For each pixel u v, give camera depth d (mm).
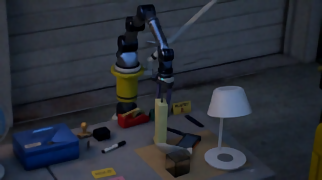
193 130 3782
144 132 3745
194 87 5858
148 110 5502
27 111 5420
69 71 5558
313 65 6301
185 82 5929
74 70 5575
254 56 6362
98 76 5696
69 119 5341
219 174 3441
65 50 5471
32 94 5489
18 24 5215
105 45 5615
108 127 3775
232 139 3720
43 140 3458
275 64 6290
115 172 3417
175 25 5849
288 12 6289
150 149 3606
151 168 3462
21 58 5330
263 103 5670
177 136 3724
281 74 6125
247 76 6068
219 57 6185
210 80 5978
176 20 5831
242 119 5440
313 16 6136
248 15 6152
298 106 5651
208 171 3459
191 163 3512
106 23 5543
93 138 3676
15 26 5210
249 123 5393
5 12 4850
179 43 5933
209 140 3701
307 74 6144
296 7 6261
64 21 5372
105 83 5752
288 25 6333
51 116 5369
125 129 3764
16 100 5447
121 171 3431
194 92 5784
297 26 6294
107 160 3507
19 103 5468
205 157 3531
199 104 5615
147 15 3609
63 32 5404
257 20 6218
